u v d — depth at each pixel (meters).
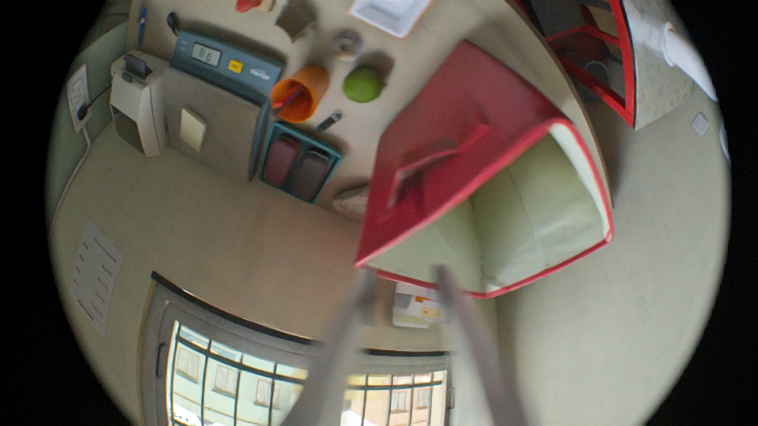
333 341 0.058
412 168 0.186
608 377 0.250
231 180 0.529
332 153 0.447
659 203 0.340
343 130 0.436
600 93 0.359
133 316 0.170
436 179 0.182
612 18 0.365
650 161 0.405
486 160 0.131
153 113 0.260
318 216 0.653
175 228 0.361
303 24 0.244
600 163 0.405
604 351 0.342
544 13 0.491
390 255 0.302
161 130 0.321
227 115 0.328
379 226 0.248
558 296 0.660
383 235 0.227
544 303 0.703
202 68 0.265
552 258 0.272
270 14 0.241
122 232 0.233
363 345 0.505
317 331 0.463
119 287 0.170
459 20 0.249
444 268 0.103
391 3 0.226
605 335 0.379
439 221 0.403
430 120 0.249
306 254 0.566
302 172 0.474
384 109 0.393
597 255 0.572
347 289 0.579
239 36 0.262
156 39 0.189
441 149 0.174
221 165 0.436
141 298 0.213
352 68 0.332
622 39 0.148
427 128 0.247
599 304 0.473
